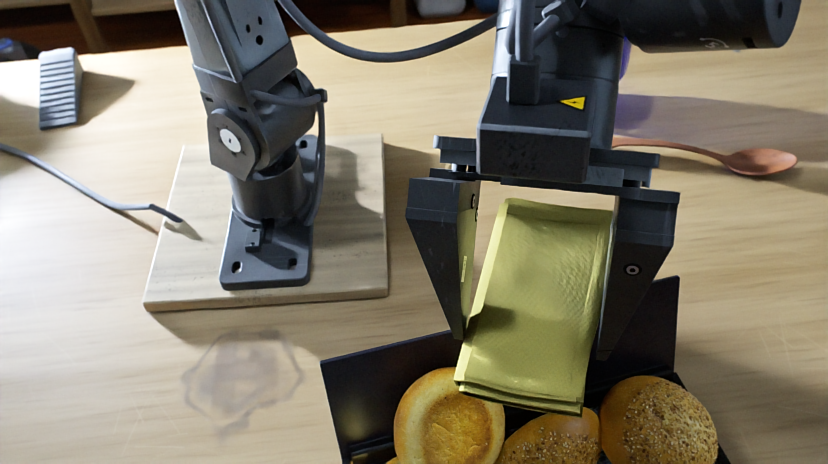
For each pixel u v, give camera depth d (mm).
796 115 754
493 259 419
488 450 440
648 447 437
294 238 626
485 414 439
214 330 591
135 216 686
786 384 538
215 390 552
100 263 646
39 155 754
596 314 382
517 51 264
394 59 428
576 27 330
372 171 697
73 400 551
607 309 352
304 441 521
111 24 2362
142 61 869
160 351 579
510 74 270
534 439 437
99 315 606
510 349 382
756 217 656
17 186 722
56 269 643
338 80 827
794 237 638
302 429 527
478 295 411
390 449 468
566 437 437
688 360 555
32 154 755
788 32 300
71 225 681
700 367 551
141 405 546
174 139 764
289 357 570
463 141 331
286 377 558
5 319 607
